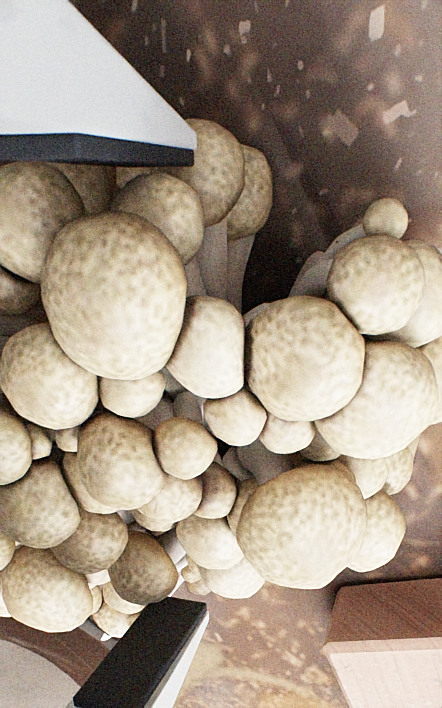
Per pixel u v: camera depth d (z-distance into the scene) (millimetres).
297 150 116
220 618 212
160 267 73
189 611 123
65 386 83
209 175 94
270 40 107
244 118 115
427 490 157
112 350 76
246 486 107
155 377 86
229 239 115
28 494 100
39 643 217
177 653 114
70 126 61
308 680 221
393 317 78
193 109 116
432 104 106
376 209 80
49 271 74
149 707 103
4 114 52
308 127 113
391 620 167
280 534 91
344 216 121
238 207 110
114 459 88
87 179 92
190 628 119
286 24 105
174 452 88
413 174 114
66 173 91
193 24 108
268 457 106
